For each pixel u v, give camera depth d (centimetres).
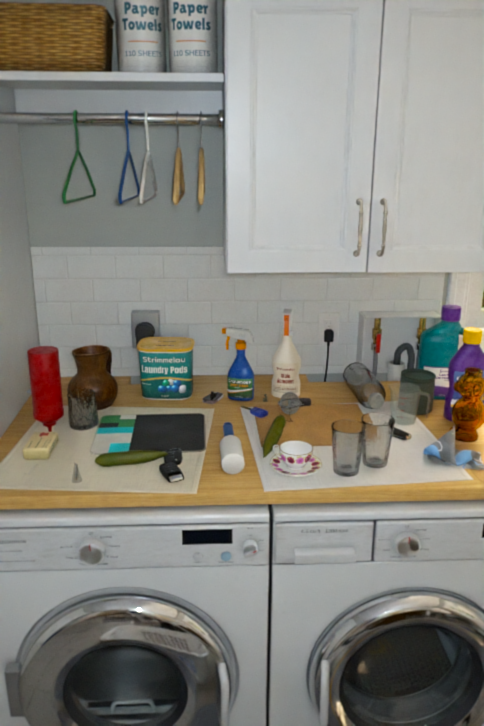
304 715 170.4
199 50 166.4
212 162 204.9
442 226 169.0
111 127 200.3
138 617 152.1
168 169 204.9
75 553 151.2
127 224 209.7
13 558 150.9
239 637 161.6
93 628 152.2
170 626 153.3
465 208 167.8
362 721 168.1
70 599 156.8
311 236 168.3
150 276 214.5
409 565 157.2
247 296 218.2
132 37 166.6
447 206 167.4
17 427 185.0
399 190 165.4
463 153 163.5
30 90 194.1
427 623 156.3
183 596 157.0
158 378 202.1
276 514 151.1
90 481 156.1
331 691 161.1
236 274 215.6
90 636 152.7
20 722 166.8
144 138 201.7
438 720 169.9
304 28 152.8
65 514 150.4
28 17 160.6
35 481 156.0
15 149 195.9
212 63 169.5
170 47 169.1
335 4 150.8
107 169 204.1
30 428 184.2
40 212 207.2
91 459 166.7
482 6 152.4
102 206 207.5
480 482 156.6
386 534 153.5
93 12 161.4
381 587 158.8
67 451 170.9
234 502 152.3
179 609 155.2
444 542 155.0
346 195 164.8
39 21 161.1
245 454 169.8
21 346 199.8
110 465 162.2
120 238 211.0
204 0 163.4
